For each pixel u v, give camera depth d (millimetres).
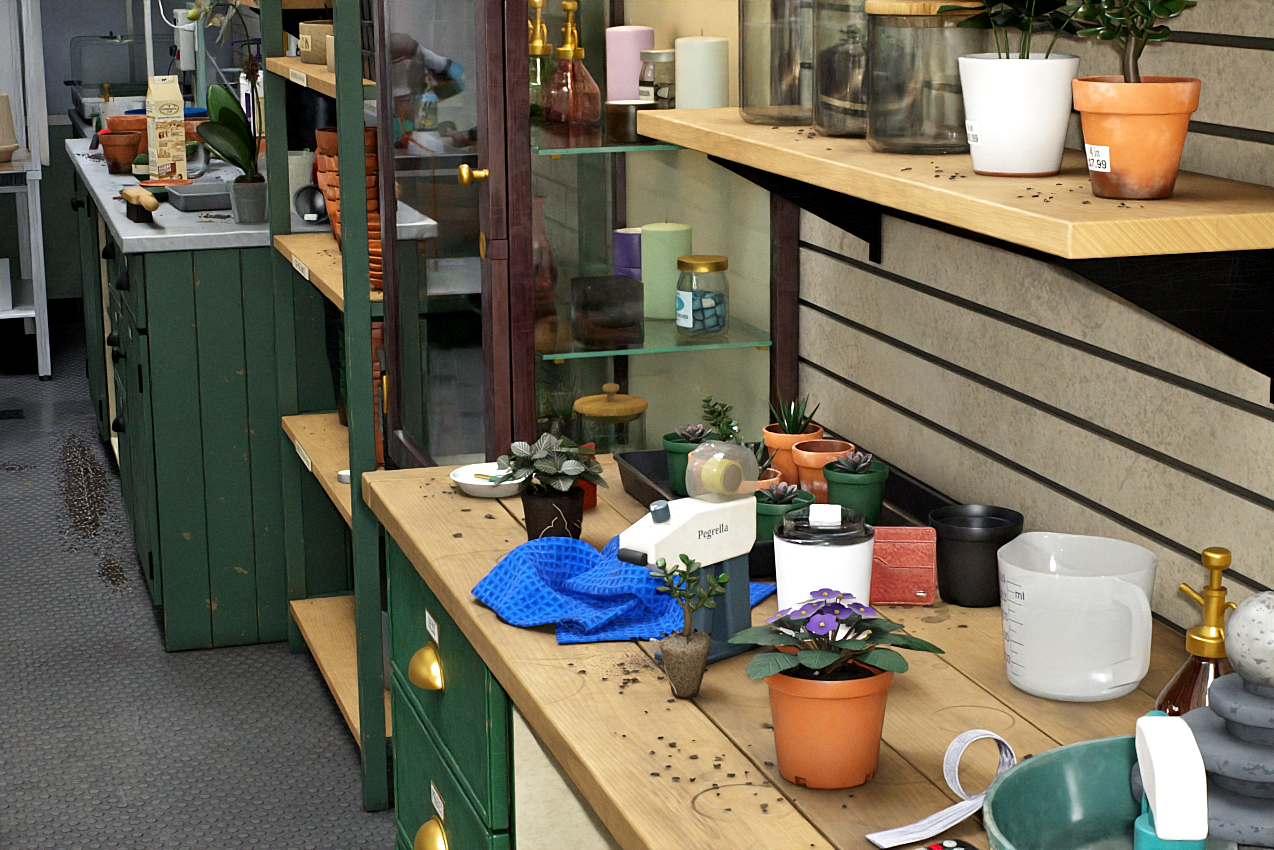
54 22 8841
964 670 1984
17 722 4494
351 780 4171
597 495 2610
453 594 2242
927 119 2546
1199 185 1890
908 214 2637
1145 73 2072
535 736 2243
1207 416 2009
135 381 4980
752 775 1746
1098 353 2214
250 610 4946
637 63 3314
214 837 3914
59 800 4088
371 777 4009
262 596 4947
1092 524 2233
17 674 4786
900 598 2172
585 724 1861
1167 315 1838
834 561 1888
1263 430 1923
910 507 2484
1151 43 2057
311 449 4481
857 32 2341
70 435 7051
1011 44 2331
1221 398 2000
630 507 2554
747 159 2345
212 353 4810
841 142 2293
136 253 4760
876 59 2314
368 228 4096
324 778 4182
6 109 8005
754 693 1931
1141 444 2144
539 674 1987
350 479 3925
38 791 4132
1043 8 1956
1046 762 1513
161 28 8958
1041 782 1508
